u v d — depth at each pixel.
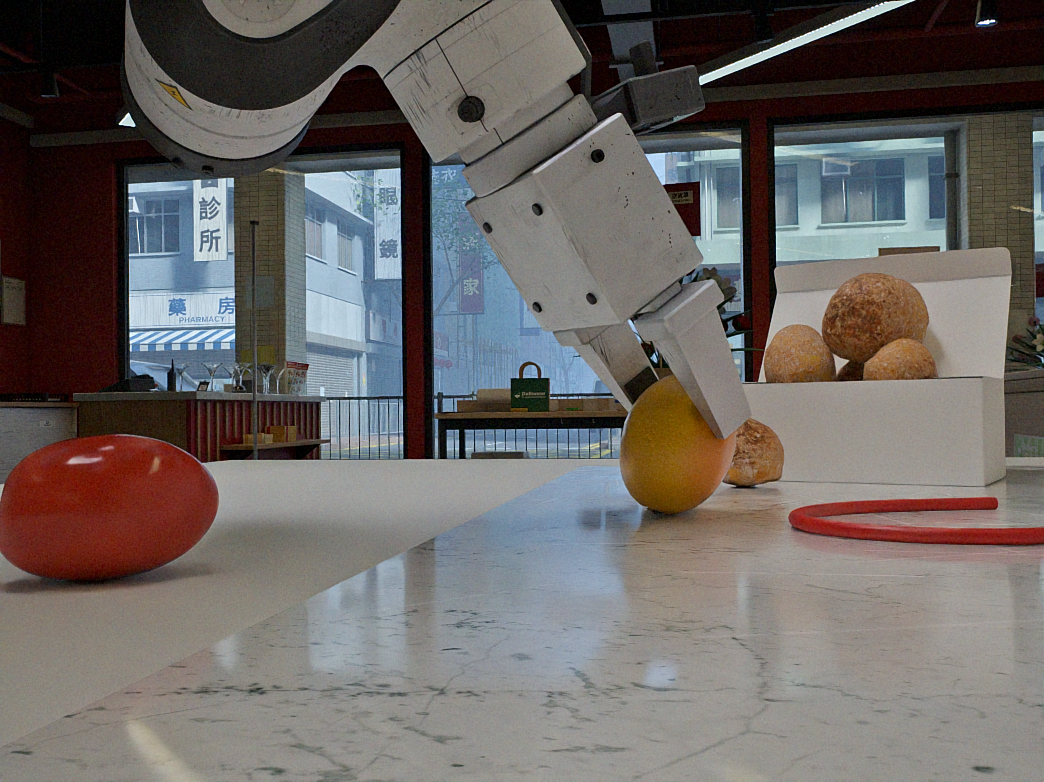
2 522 0.327
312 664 0.221
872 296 0.753
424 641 0.242
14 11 6.017
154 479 0.340
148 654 0.240
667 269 0.478
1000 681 0.201
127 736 0.173
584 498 0.637
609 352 0.552
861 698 0.190
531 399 5.900
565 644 0.238
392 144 6.604
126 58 0.474
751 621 0.261
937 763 0.155
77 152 6.956
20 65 5.171
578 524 0.490
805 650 0.229
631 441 0.517
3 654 0.242
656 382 0.530
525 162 0.463
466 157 0.483
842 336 0.765
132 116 0.516
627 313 0.469
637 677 0.207
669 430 0.505
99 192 6.922
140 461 0.341
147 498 0.336
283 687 0.203
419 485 0.794
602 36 6.299
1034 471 0.848
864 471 0.734
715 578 0.328
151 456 0.345
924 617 0.263
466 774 0.153
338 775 0.153
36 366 6.997
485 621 0.265
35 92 6.330
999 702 0.187
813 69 6.064
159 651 0.243
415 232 6.508
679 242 0.480
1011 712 0.181
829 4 4.452
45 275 6.991
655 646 0.234
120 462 0.337
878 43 5.997
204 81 0.403
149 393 4.914
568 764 0.157
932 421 0.708
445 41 0.440
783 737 0.168
